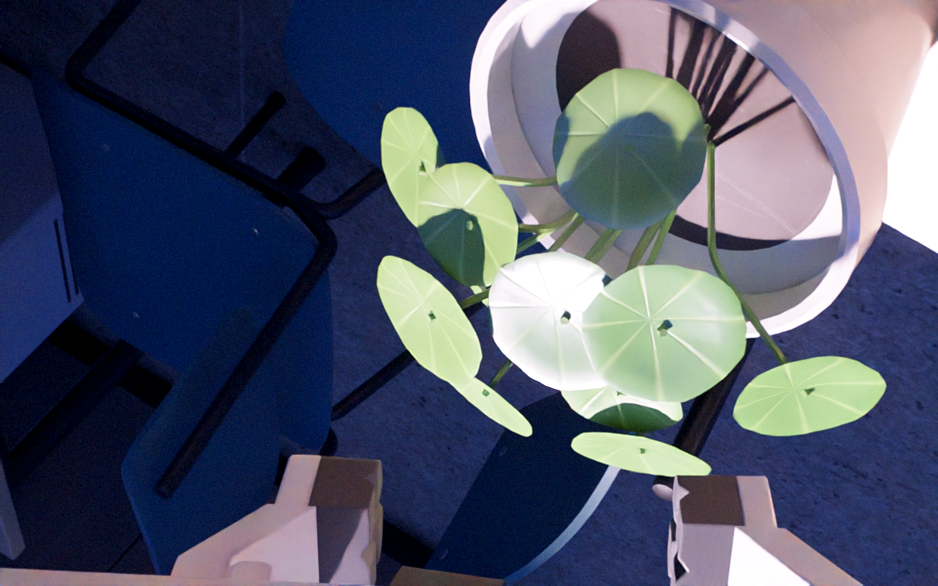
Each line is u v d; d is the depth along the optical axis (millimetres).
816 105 355
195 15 2223
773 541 232
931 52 439
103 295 1967
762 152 400
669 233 442
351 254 2453
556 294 347
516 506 1267
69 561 2830
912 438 2053
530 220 439
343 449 2950
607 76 323
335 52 1379
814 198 402
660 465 408
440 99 1353
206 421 1480
